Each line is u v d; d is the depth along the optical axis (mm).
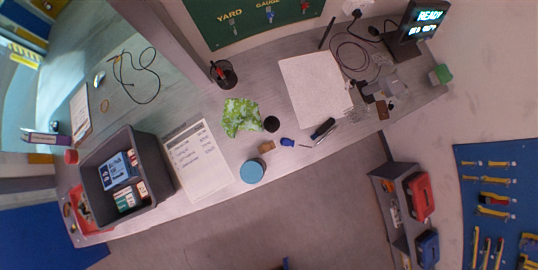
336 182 1625
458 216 833
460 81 618
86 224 580
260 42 671
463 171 743
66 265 689
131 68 658
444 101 780
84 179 461
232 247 1543
